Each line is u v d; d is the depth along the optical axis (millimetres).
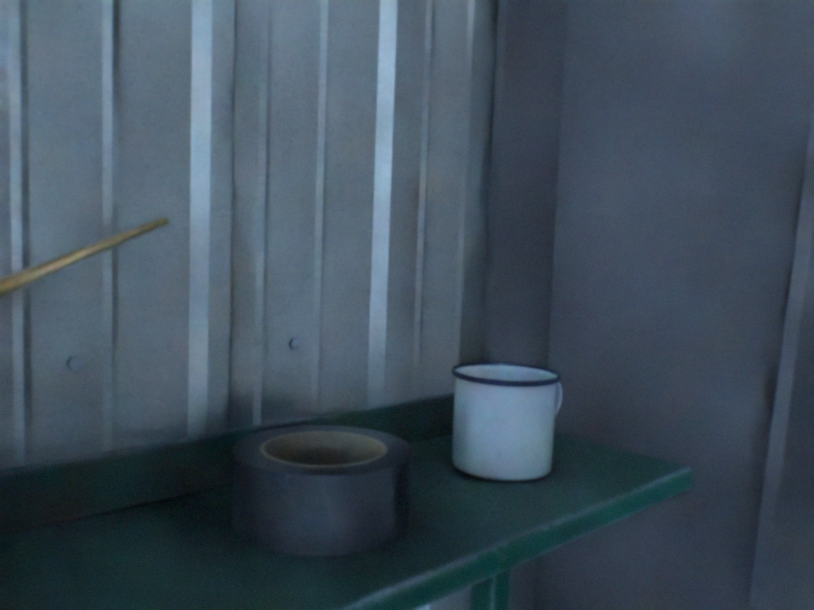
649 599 946
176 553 433
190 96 685
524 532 484
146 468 505
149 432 688
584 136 987
